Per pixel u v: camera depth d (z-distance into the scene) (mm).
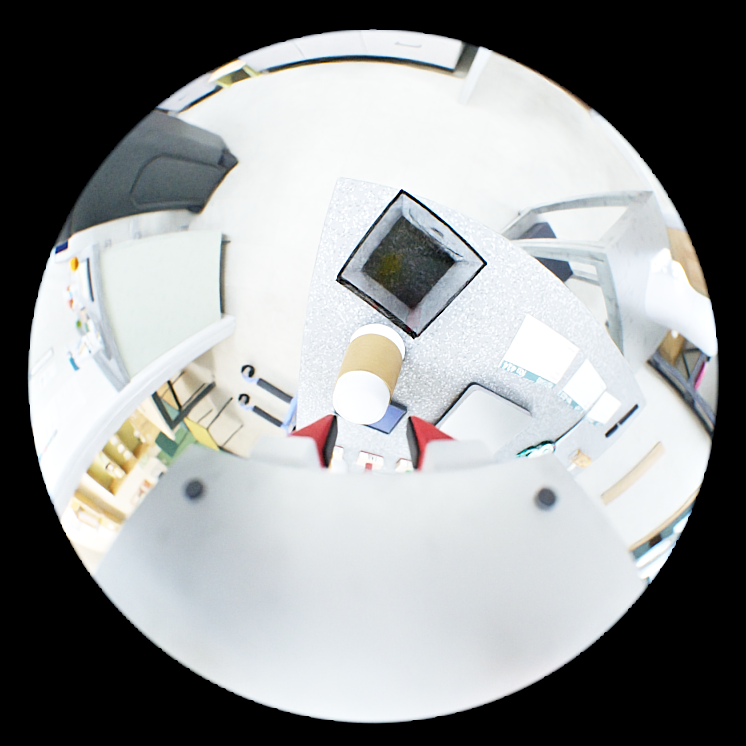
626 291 148
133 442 1266
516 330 195
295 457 51
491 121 300
